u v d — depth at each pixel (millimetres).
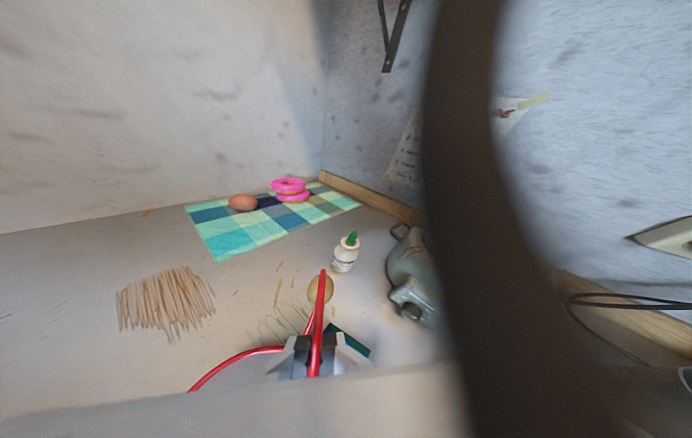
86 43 210
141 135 289
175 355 163
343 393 54
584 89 214
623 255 258
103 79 233
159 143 311
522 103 251
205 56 282
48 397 131
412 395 54
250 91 355
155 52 247
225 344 177
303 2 323
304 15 336
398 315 236
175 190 376
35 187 250
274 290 238
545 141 255
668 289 245
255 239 321
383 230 429
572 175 253
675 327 246
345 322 216
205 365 161
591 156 234
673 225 212
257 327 195
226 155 403
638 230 238
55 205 274
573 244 288
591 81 208
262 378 66
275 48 338
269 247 310
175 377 151
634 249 248
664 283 245
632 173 219
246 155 435
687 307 165
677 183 203
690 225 199
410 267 226
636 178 219
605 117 213
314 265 290
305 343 92
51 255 229
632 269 258
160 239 284
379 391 55
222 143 381
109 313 183
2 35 178
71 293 194
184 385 147
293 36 346
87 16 200
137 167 311
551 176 268
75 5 192
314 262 296
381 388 56
